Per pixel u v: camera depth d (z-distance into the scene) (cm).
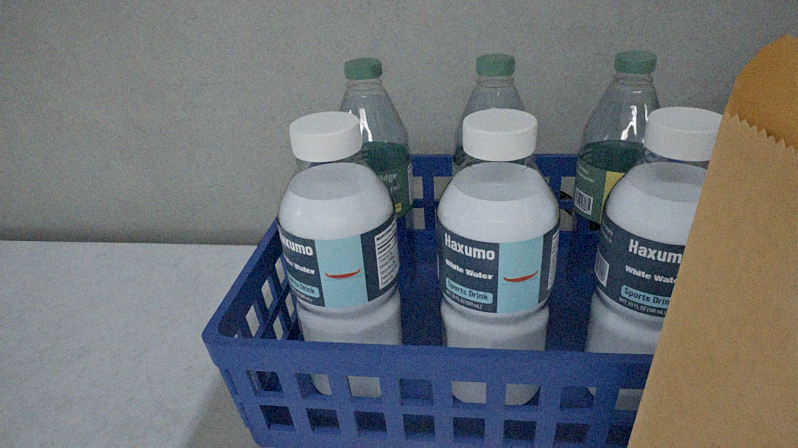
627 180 31.2
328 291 33.2
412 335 45.1
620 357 28.4
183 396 47.9
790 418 15.0
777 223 15.1
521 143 29.1
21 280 65.5
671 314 21.0
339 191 32.4
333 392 32.6
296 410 34.0
